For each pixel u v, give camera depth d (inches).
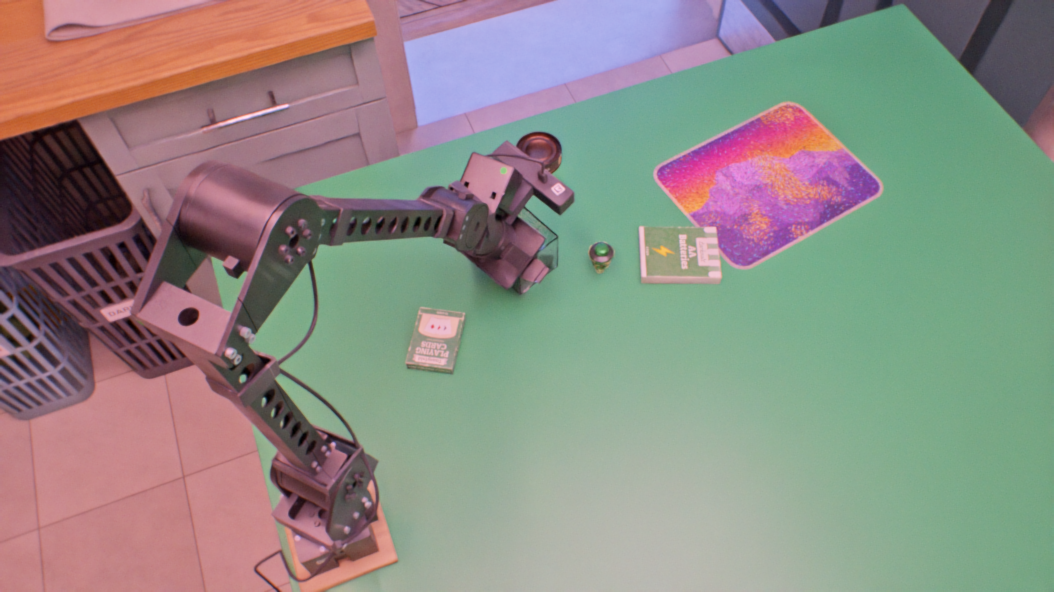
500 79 97.72
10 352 66.71
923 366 46.74
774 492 43.03
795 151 54.99
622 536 41.91
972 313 48.51
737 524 42.18
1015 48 61.55
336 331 48.18
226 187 24.26
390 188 53.65
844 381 46.30
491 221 41.38
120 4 50.85
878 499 42.80
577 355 47.27
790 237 51.38
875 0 73.41
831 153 54.89
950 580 40.65
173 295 24.65
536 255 47.34
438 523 42.32
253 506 71.53
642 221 52.14
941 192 53.18
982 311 48.58
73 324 76.44
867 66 59.13
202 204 24.15
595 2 104.66
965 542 41.61
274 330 48.25
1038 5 58.48
